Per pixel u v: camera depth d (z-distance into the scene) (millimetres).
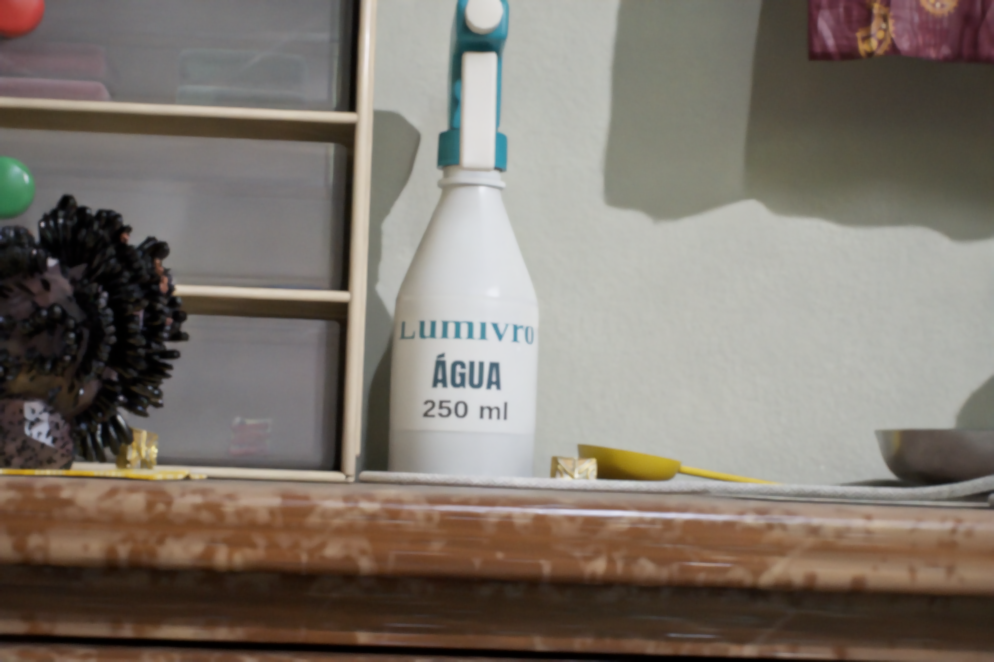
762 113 963
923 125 967
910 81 968
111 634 574
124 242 599
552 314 952
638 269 956
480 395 855
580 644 581
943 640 587
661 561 563
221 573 577
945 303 963
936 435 844
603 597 582
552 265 954
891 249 963
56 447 596
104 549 555
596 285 954
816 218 962
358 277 734
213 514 557
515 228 954
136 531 555
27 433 595
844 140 965
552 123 958
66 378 595
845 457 956
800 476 954
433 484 767
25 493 555
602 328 953
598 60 961
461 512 561
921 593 570
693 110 962
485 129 850
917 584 567
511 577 562
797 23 967
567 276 954
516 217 954
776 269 959
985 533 568
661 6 964
